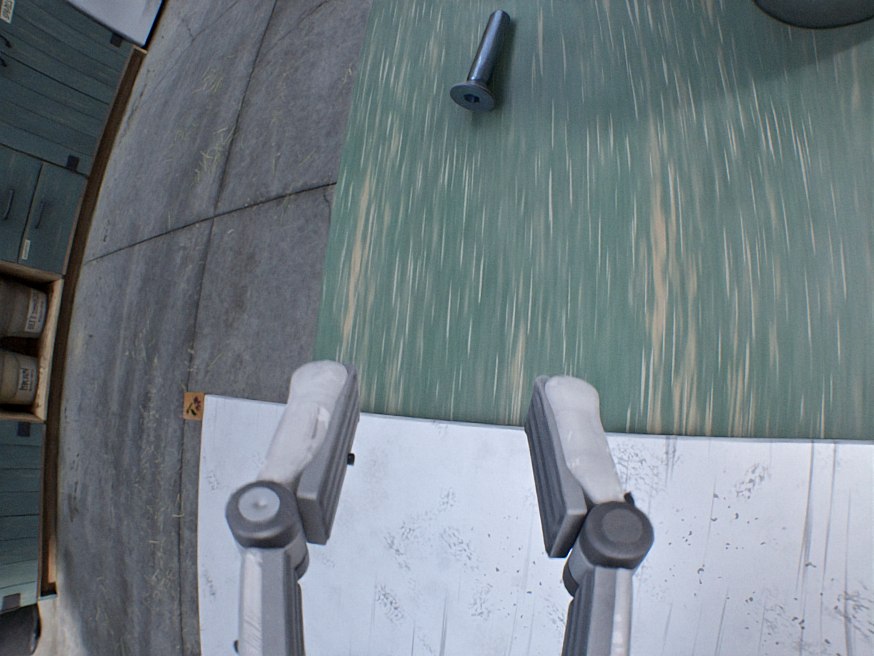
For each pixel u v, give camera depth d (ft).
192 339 4.371
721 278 0.592
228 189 4.455
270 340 3.749
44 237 6.032
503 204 0.784
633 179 0.675
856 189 0.499
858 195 0.497
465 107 0.836
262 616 0.198
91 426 5.595
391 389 0.845
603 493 0.264
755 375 0.552
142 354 4.924
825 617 0.432
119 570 4.831
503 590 0.653
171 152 5.414
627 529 0.241
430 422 0.759
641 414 0.627
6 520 5.485
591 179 0.710
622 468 0.599
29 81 5.593
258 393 3.738
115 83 6.716
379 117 0.965
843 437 0.477
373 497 0.793
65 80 5.999
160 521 4.351
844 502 0.443
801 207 0.538
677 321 0.618
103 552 5.119
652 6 0.682
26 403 6.435
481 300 0.780
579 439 0.297
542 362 0.713
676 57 0.653
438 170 0.864
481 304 0.779
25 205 5.726
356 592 0.782
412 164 0.897
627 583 0.219
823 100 0.530
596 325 0.678
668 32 0.663
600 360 0.668
